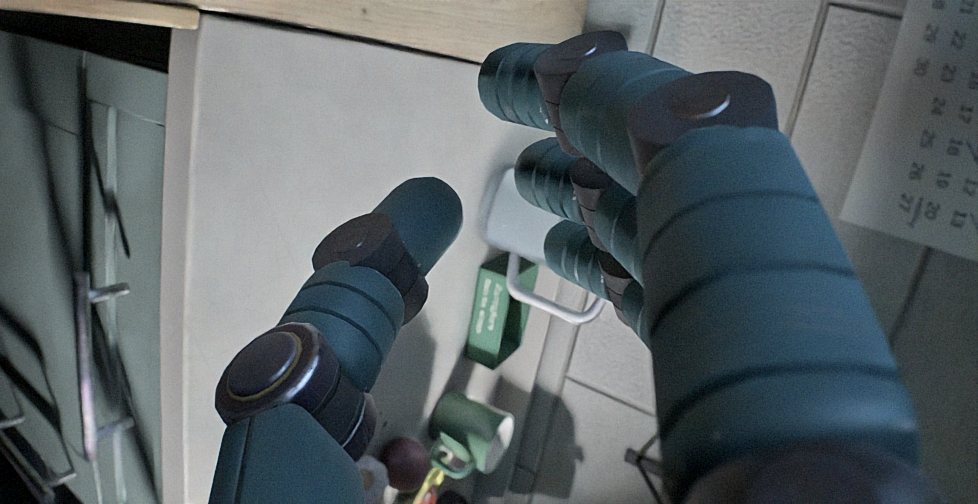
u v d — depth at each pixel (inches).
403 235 7.74
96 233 17.92
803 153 27.39
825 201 27.24
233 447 5.26
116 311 18.67
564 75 5.78
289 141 15.85
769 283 2.73
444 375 29.90
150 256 16.98
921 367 26.11
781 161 3.51
